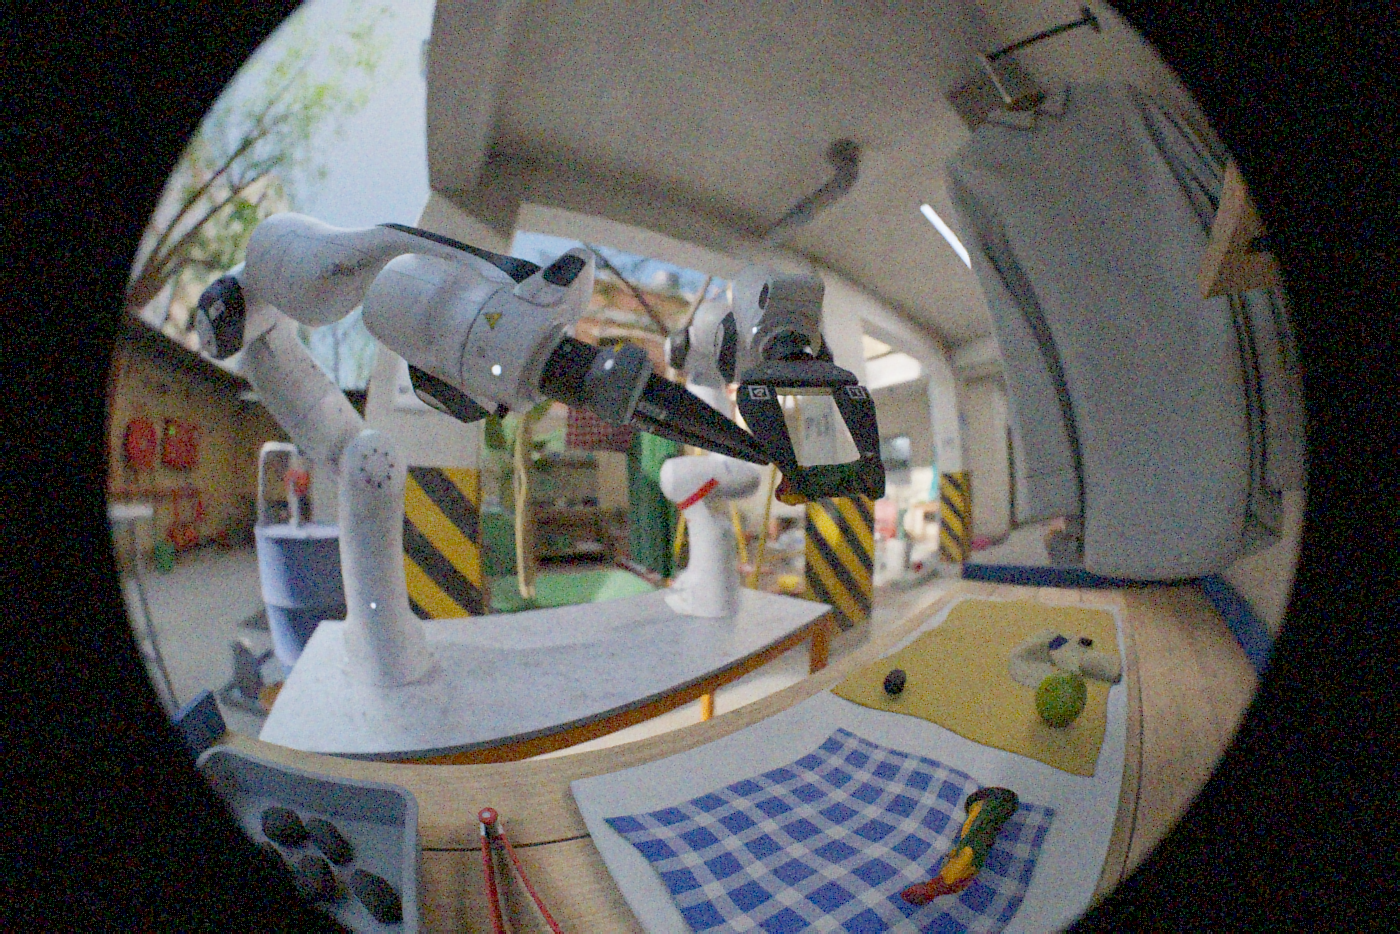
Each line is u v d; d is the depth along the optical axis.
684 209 1.705
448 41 0.371
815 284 0.342
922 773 0.199
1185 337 0.137
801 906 0.090
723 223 1.842
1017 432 0.368
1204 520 0.114
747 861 0.138
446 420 1.047
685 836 0.167
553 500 5.065
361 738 0.189
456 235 1.062
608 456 5.573
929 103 0.842
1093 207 0.220
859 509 2.166
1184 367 0.146
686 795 0.218
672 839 0.163
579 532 5.257
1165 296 0.156
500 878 0.094
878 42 0.620
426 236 0.253
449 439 1.049
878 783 0.203
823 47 0.703
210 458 1.547
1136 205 0.154
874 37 0.602
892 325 2.757
